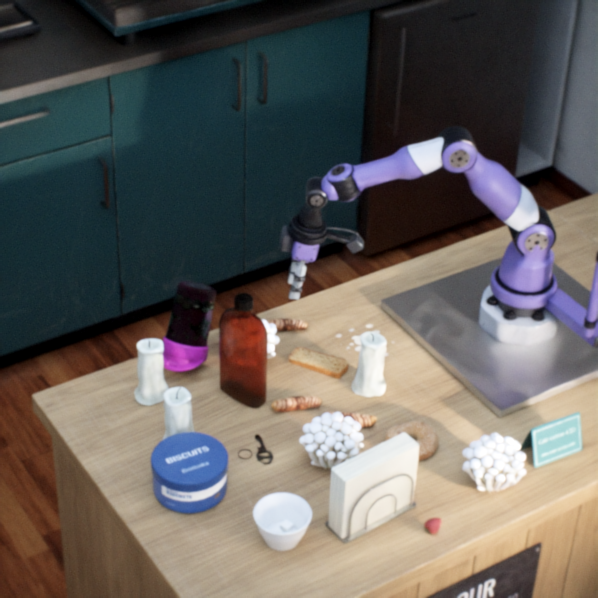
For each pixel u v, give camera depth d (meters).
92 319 4.011
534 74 4.697
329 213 4.304
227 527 2.286
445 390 2.571
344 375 2.597
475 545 2.287
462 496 2.357
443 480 2.386
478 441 2.356
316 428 2.362
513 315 2.635
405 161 2.448
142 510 2.310
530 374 2.585
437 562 2.252
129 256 3.964
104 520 2.459
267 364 2.616
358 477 2.207
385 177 2.464
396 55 4.057
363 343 2.494
